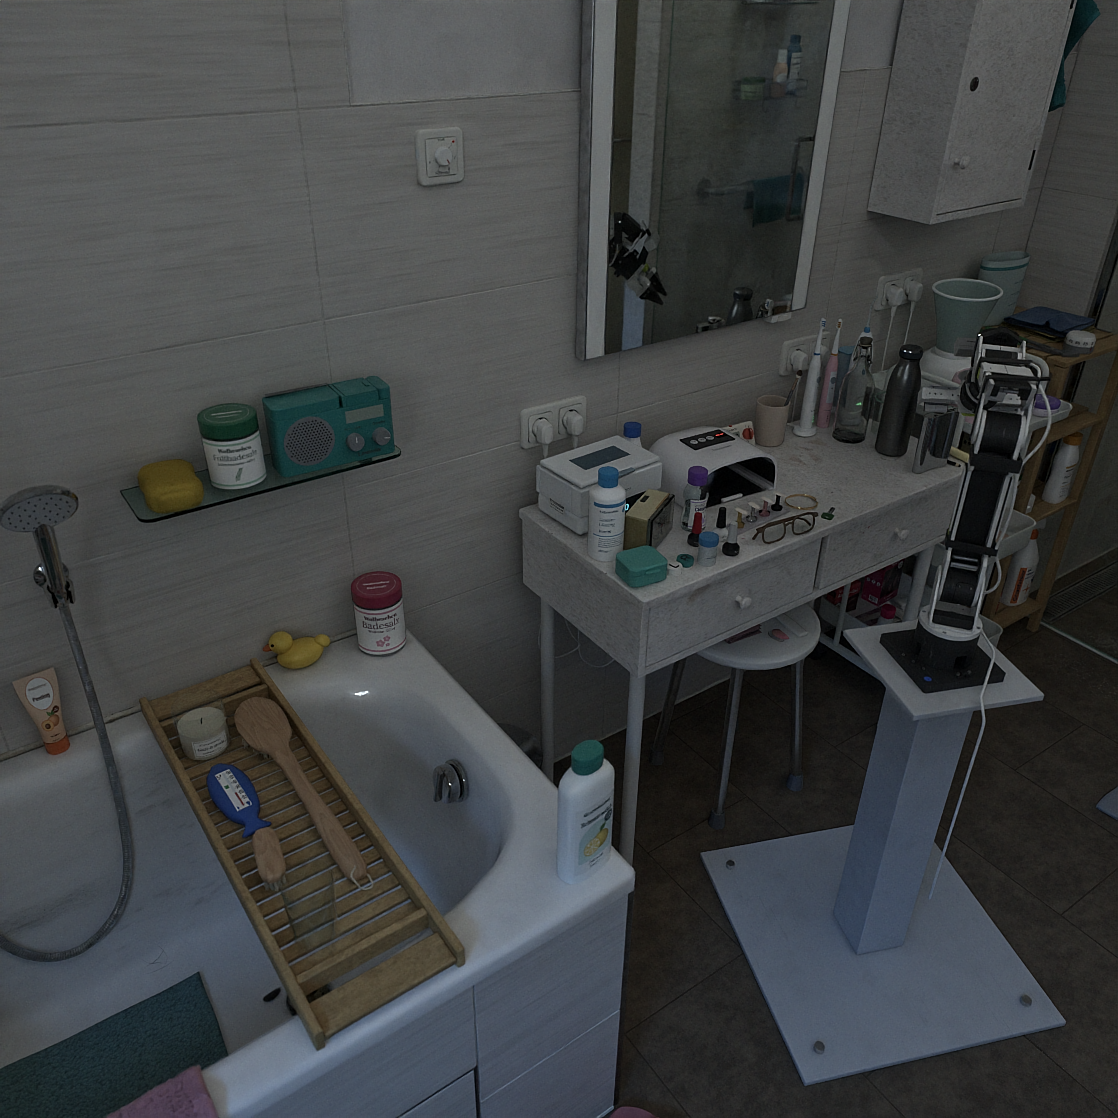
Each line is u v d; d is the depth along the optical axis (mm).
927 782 1668
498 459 1848
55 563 1345
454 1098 1342
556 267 1732
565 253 1730
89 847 1589
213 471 1434
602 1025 1501
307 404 1455
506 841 1418
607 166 1664
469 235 1605
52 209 1248
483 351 1721
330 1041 1138
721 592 1738
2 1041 1565
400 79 1439
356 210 1476
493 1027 1320
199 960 1696
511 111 1551
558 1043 1445
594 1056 1531
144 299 1359
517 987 1311
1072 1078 1708
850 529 1892
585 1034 1482
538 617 2105
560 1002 1395
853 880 1870
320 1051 1129
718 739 2433
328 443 1501
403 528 1790
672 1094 1673
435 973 1194
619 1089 1636
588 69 1573
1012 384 1369
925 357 2313
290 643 1707
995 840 2164
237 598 1654
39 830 1534
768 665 1964
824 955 1893
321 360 1551
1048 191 2469
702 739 2432
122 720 1610
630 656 1705
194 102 1288
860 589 2761
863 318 2297
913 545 2061
